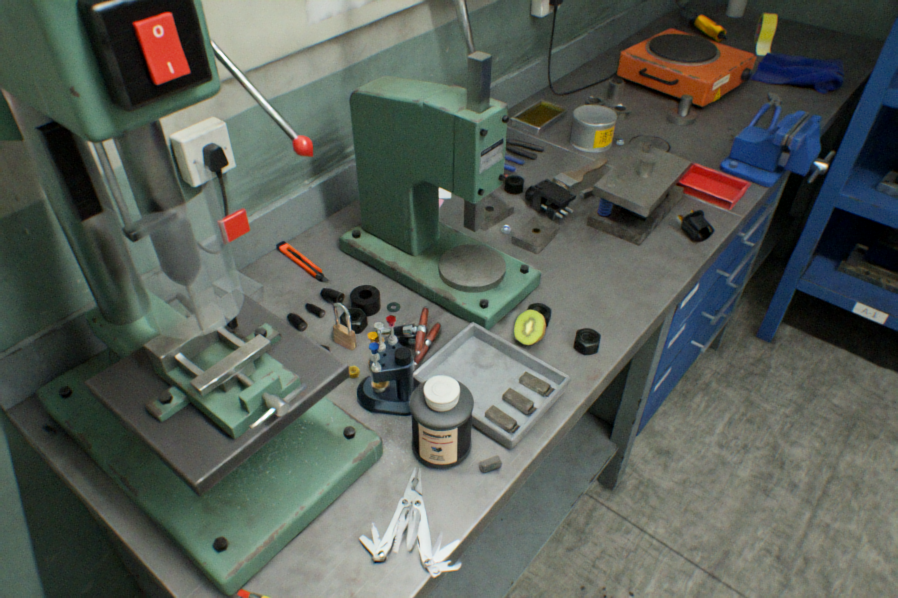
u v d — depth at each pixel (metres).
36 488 1.183
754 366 2.290
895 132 2.227
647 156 1.379
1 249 0.958
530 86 1.848
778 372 2.270
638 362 1.595
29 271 1.004
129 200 1.081
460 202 1.482
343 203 1.455
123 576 1.460
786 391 2.209
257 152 1.240
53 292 1.048
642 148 1.459
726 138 1.701
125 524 0.908
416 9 1.401
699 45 1.893
